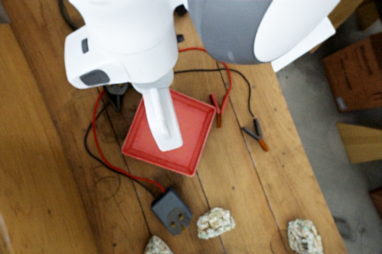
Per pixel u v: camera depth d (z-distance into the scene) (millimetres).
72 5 472
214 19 119
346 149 1615
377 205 1605
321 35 804
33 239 288
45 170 360
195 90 511
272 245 522
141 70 214
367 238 1601
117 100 455
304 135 1572
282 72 1572
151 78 229
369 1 1508
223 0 109
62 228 353
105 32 178
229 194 511
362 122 1663
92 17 166
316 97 1609
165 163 468
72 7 472
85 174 455
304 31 128
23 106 370
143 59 201
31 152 343
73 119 457
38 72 452
